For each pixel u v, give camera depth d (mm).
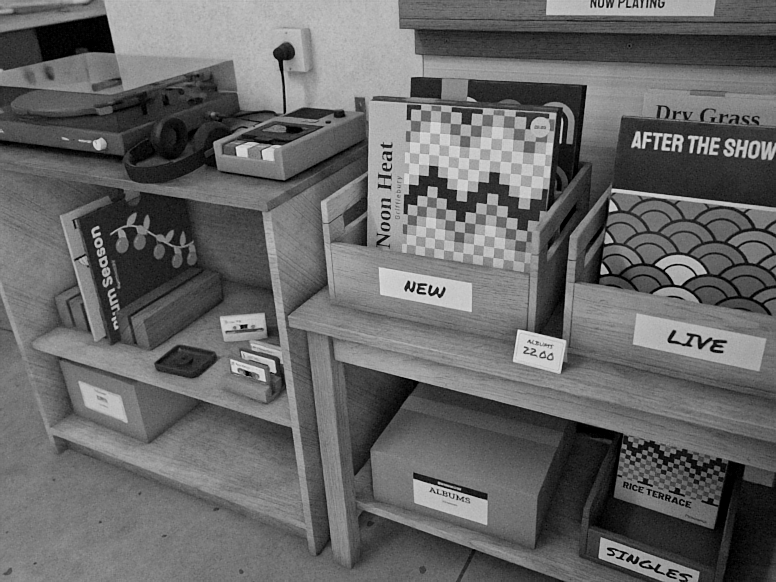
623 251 1081
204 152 1278
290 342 1286
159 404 1749
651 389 990
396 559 1506
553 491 1419
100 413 1793
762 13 1080
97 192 1819
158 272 1763
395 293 1175
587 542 1281
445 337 1135
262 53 1620
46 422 1812
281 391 1490
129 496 1713
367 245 1281
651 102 1153
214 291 1822
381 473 1413
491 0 1253
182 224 1808
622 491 1404
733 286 1020
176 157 1385
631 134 1031
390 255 1146
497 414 1473
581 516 1391
